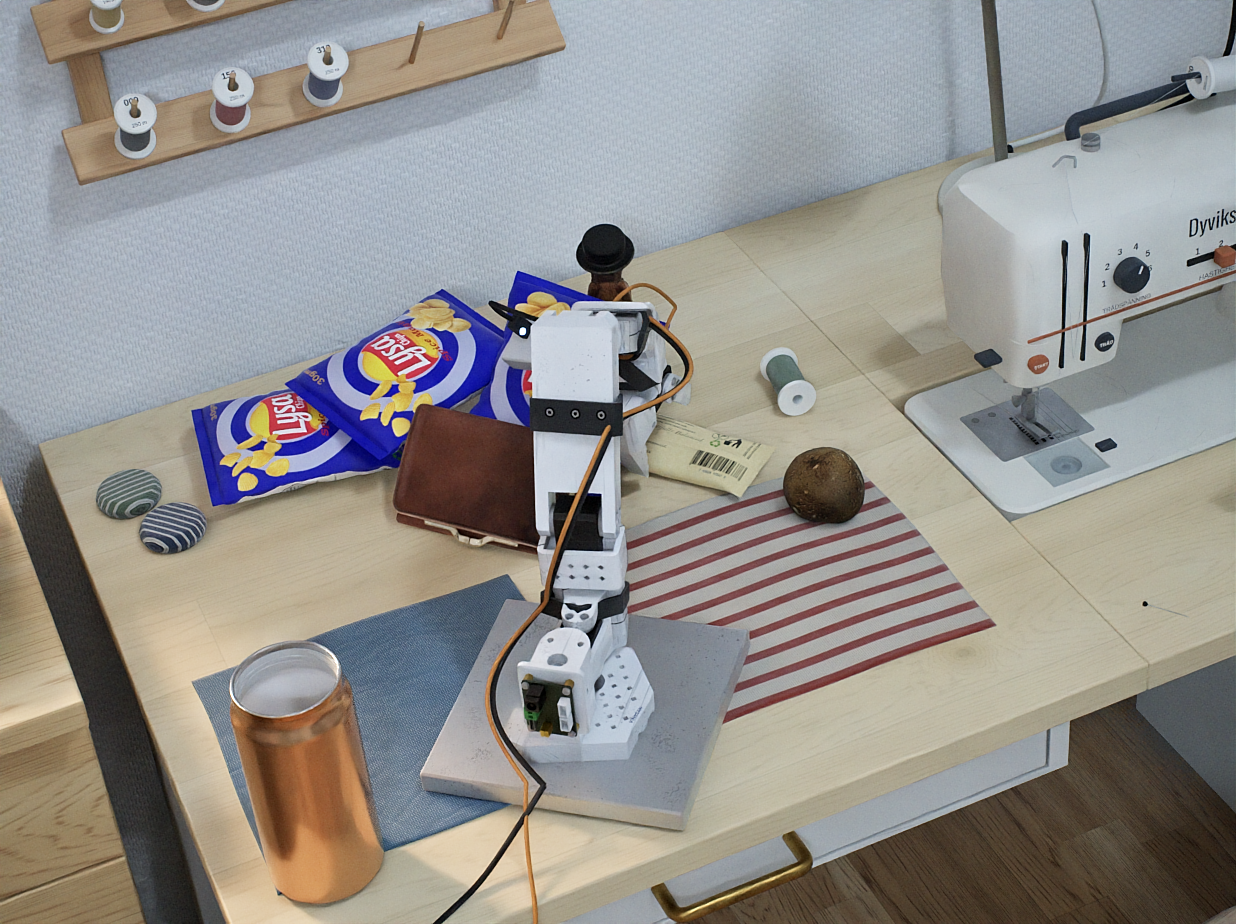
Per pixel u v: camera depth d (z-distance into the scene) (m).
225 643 1.613
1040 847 2.380
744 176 2.005
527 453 1.659
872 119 2.030
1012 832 2.400
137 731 2.046
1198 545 1.604
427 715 1.532
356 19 1.774
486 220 1.918
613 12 1.865
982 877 2.354
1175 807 2.408
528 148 1.899
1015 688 1.503
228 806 1.480
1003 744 1.493
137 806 2.091
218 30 1.732
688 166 1.975
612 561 1.451
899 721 1.488
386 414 1.711
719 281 1.940
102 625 1.971
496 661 1.473
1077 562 1.601
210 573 1.679
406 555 1.676
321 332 1.909
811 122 2.004
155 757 1.981
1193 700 2.383
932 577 1.599
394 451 1.702
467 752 1.475
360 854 1.391
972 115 2.075
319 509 1.730
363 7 1.771
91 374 1.840
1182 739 2.452
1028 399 1.715
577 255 1.766
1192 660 1.529
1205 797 2.416
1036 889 2.334
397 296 1.921
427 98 1.836
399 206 1.877
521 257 1.952
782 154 2.009
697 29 1.907
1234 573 1.577
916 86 2.031
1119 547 1.610
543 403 1.429
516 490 1.658
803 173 2.030
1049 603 1.569
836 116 2.012
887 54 2.000
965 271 1.650
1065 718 1.505
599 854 1.417
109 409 1.863
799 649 1.552
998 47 1.940
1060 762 1.576
